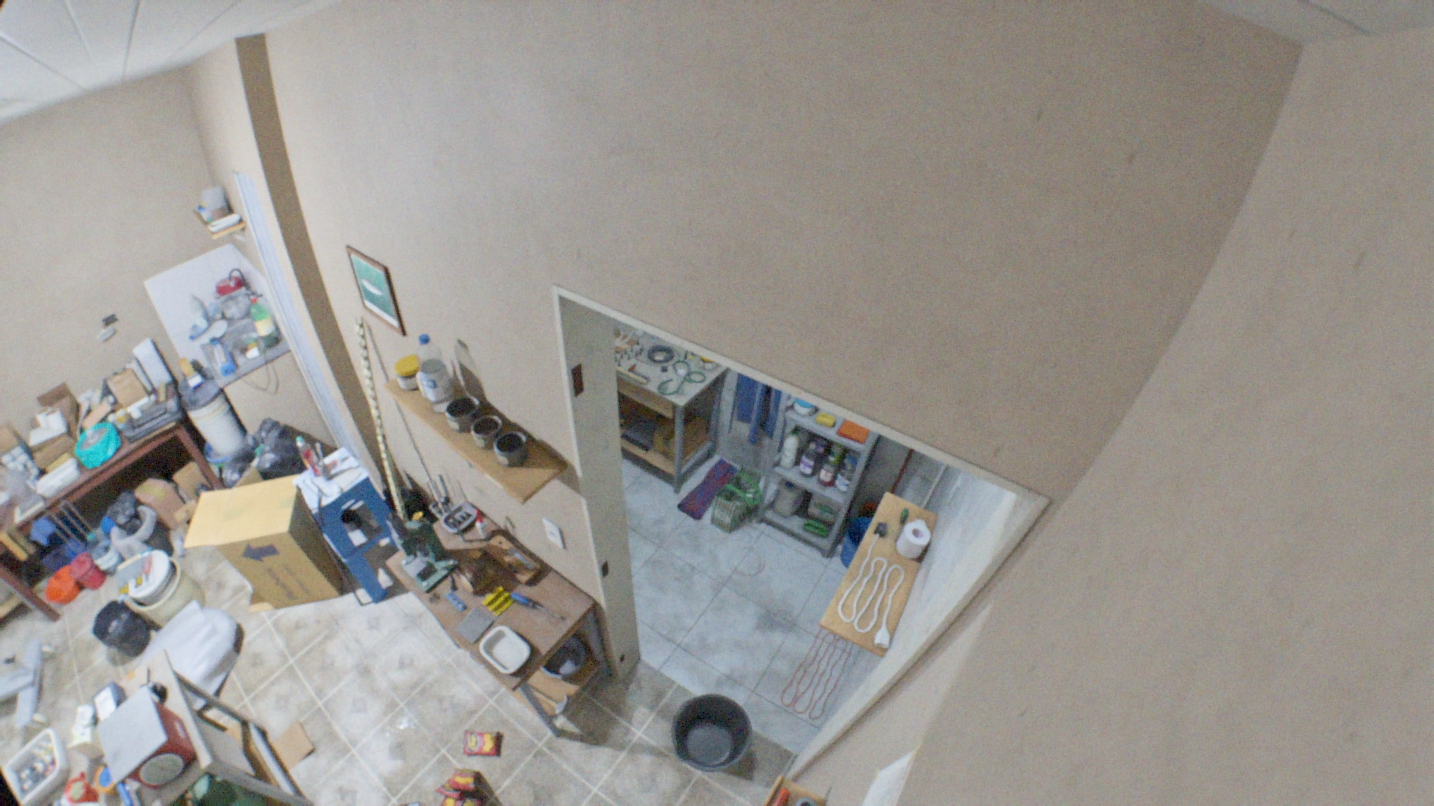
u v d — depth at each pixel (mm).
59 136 1327
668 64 596
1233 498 253
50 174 1355
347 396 2180
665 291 804
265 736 1586
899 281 592
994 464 641
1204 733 180
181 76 1847
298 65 1147
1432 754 58
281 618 2076
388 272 1378
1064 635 422
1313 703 122
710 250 717
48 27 248
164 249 2181
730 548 2934
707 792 1847
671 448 3144
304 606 2170
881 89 487
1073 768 280
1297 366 222
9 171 1124
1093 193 425
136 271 2048
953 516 1589
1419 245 127
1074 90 386
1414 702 75
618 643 1978
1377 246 160
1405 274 137
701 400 3354
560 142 759
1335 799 86
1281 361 241
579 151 749
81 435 1683
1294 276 244
